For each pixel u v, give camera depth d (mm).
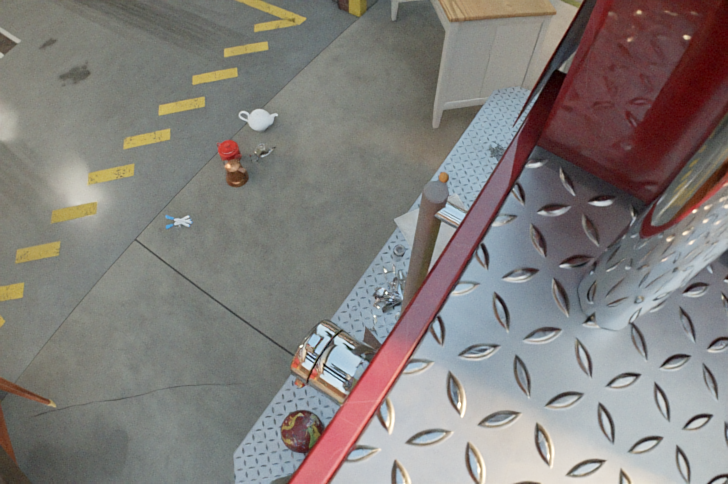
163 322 2503
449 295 325
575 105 338
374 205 2889
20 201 2886
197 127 3192
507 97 2592
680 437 273
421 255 685
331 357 606
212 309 2549
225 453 2176
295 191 2933
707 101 269
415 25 3741
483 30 2534
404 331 312
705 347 303
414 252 691
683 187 204
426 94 3351
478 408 287
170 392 2315
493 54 2699
